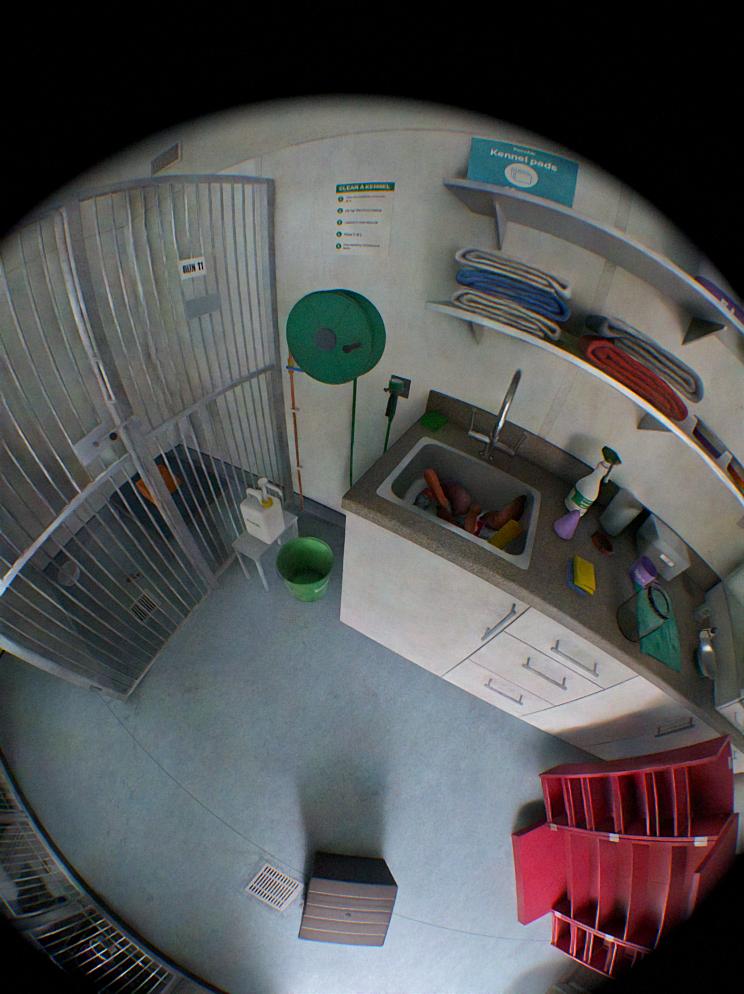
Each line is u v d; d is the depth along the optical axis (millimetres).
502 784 1105
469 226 396
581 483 705
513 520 785
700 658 467
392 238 525
